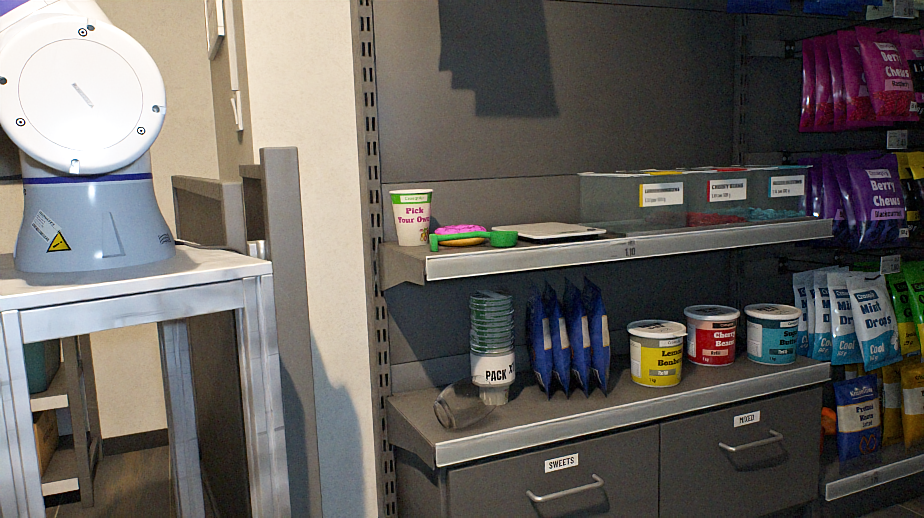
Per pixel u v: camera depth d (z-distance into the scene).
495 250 1.255
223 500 1.548
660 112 1.735
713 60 1.781
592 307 1.466
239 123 1.538
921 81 1.679
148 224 0.927
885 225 1.602
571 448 1.362
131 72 0.711
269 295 0.891
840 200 1.671
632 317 1.778
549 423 1.338
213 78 2.250
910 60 1.684
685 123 1.770
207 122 2.365
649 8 1.686
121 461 2.313
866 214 1.592
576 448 1.367
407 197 1.375
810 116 1.717
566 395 1.471
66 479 1.972
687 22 1.735
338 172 1.481
